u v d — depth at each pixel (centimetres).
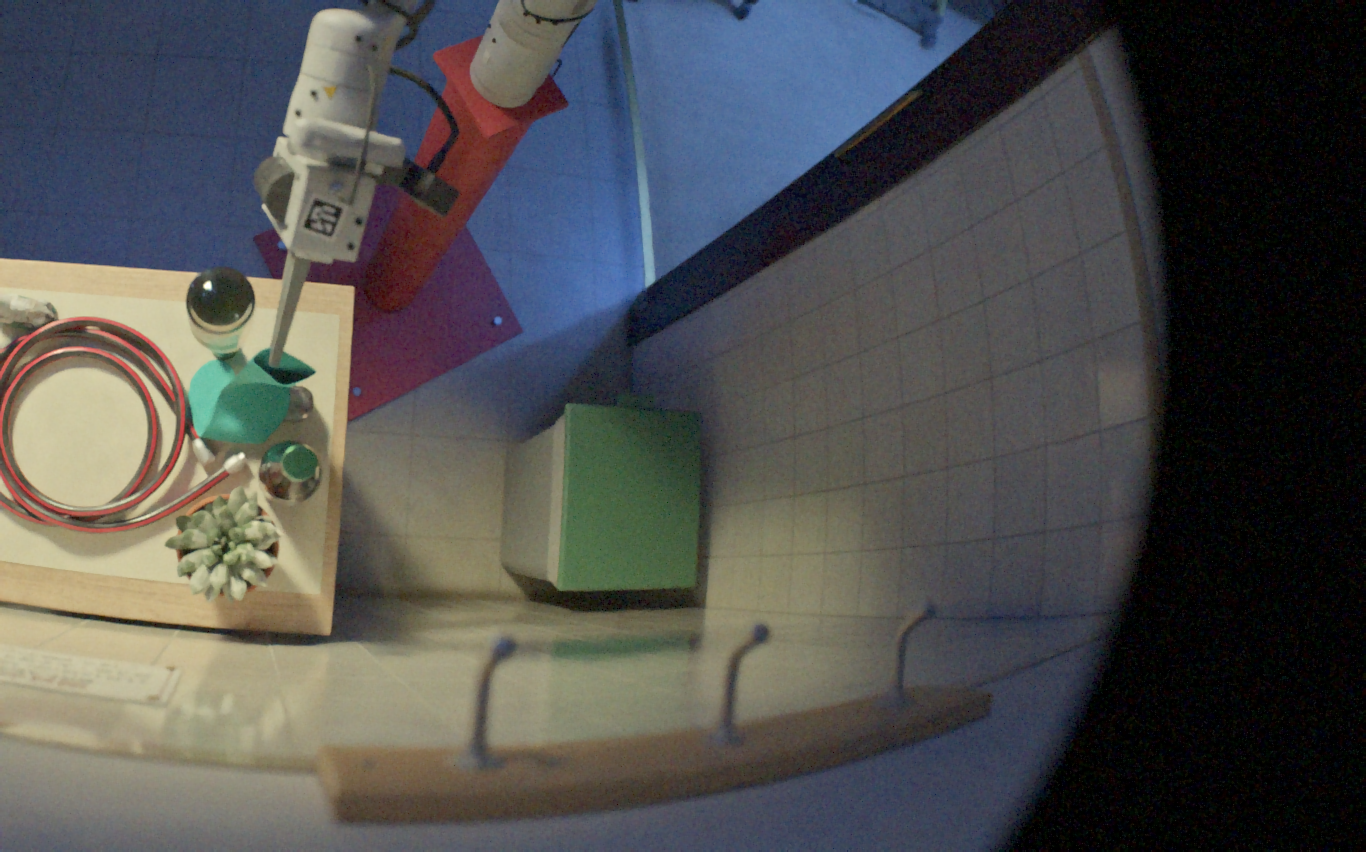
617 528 140.5
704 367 157.0
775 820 23.1
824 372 113.2
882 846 17.3
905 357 91.6
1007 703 28.8
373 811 28.0
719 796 27.6
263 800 30.9
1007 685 32.7
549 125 210.0
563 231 202.9
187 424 94.2
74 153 206.3
